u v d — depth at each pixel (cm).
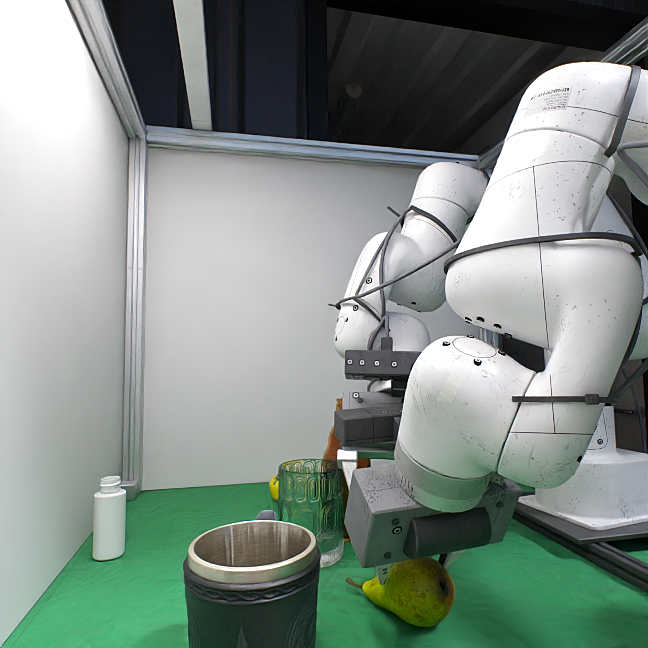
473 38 190.5
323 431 91.0
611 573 49.1
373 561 35.5
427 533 34.0
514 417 28.8
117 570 51.3
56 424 49.5
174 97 103.6
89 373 61.2
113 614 42.3
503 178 32.1
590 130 29.9
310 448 90.2
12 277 39.3
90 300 61.5
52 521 48.5
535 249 29.4
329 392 91.9
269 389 89.5
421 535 33.8
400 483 35.6
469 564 51.7
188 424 85.8
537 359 196.5
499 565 51.4
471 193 58.3
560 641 37.5
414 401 31.9
